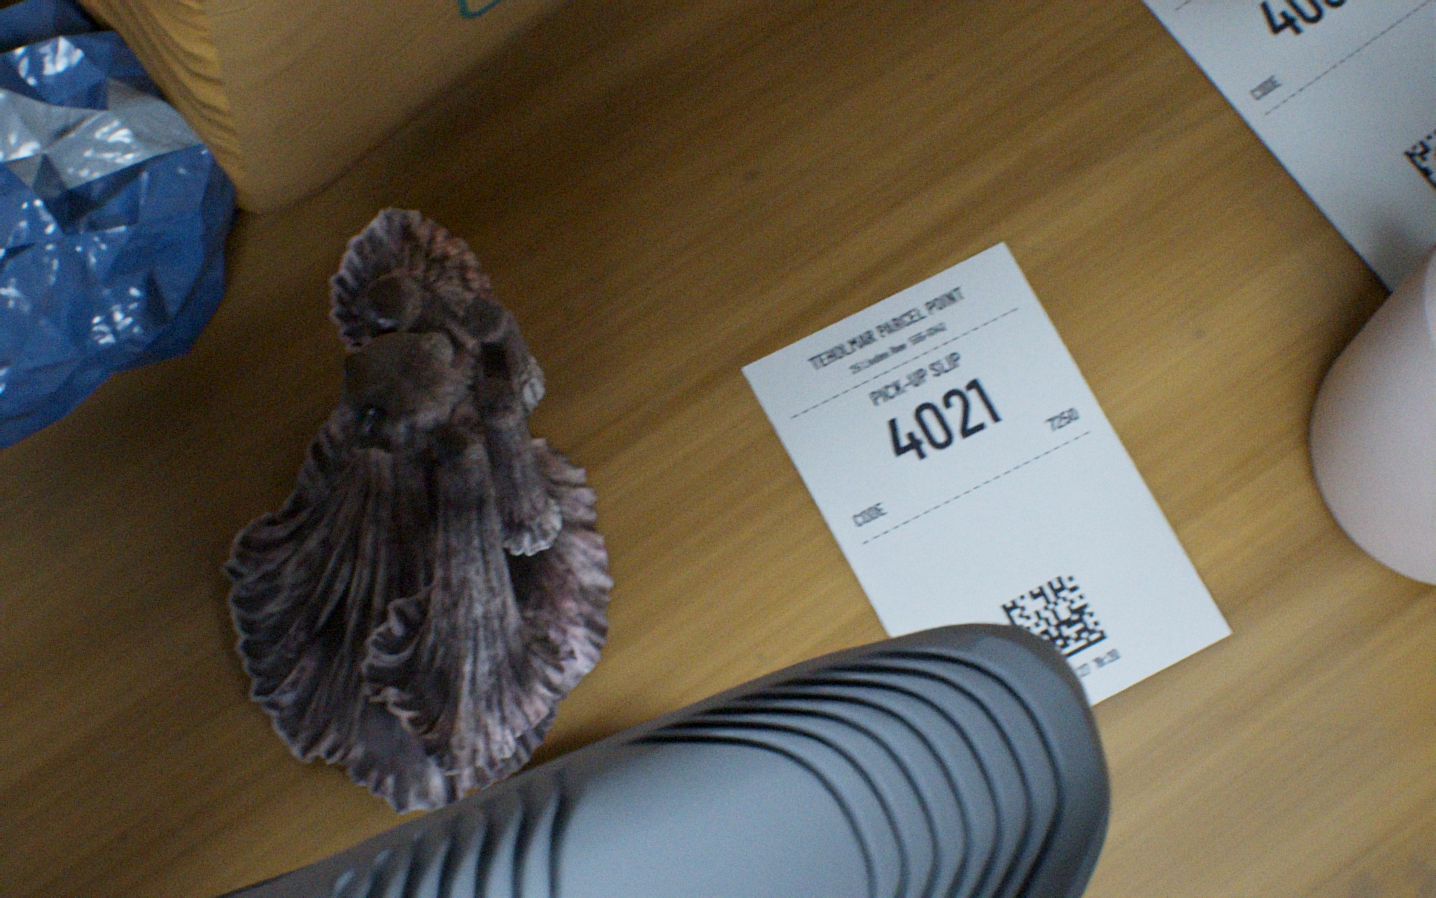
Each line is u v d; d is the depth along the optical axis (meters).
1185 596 0.673
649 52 0.706
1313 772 0.663
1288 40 0.710
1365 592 0.675
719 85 0.704
